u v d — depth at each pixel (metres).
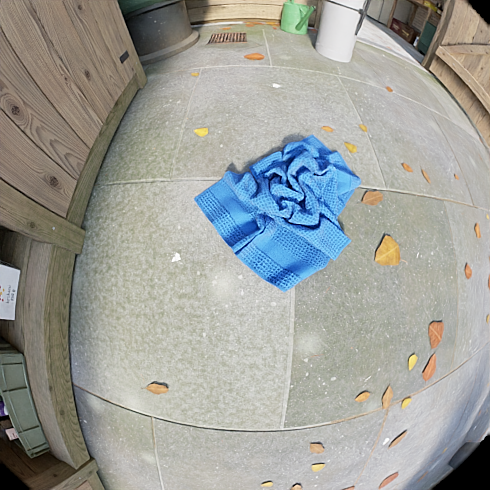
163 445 0.287
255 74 0.656
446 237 0.402
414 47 1.122
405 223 0.430
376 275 0.397
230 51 0.747
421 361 0.302
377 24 1.333
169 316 0.401
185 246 0.449
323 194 0.446
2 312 0.259
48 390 0.241
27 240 0.370
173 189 0.498
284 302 0.398
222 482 0.234
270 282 0.402
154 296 0.417
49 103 0.271
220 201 0.474
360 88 0.625
